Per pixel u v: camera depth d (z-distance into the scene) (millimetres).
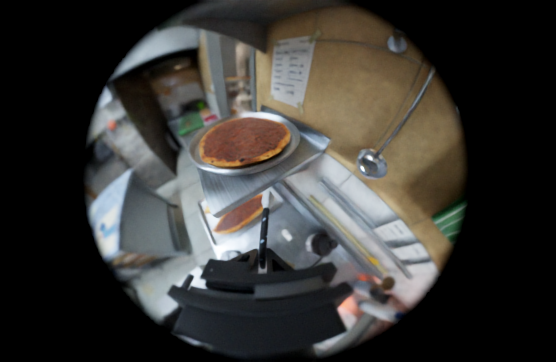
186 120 1272
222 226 432
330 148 246
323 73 152
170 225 894
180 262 776
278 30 130
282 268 70
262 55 221
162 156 1309
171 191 1394
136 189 576
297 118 281
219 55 578
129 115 519
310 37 108
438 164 58
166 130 1762
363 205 229
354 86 126
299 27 101
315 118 235
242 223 445
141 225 473
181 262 780
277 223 484
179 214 1179
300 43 131
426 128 61
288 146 239
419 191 98
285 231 418
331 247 274
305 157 221
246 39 148
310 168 347
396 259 138
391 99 90
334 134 218
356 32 54
